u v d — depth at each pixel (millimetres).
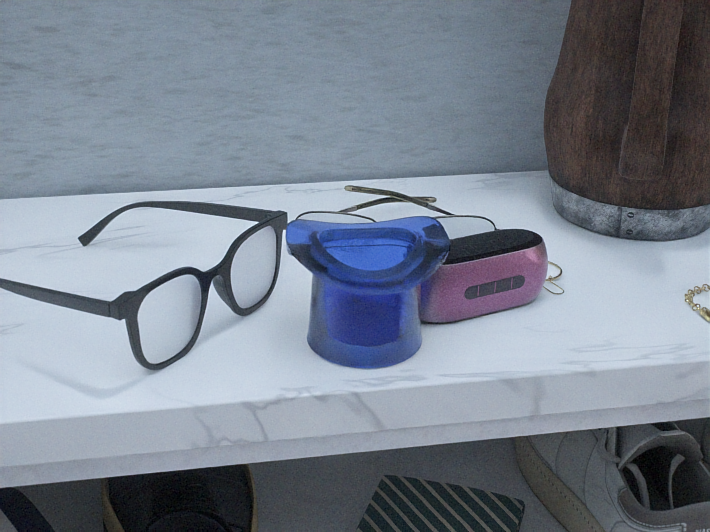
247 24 779
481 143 851
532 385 595
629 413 625
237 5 772
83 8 752
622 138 711
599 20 710
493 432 612
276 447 588
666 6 646
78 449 556
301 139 821
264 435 575
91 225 751
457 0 802
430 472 869
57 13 750
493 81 832
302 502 832
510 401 597
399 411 585
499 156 859
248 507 760
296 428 577
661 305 667
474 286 632
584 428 623
